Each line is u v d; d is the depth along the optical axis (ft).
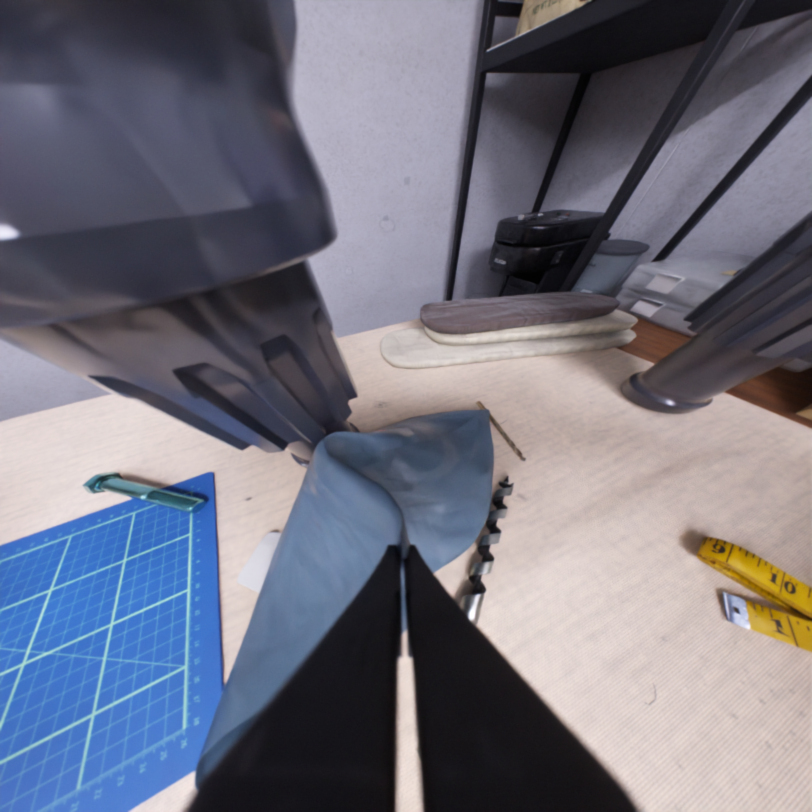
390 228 1.985
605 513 0.657
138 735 0.434
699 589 0.534
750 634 0.481
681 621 0.500
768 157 1.263
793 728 0.402
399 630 0.181
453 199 1.987
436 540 0.568
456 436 0.716
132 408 1.102
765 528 0.608
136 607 0.568
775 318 0.533
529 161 1.971
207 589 0.584
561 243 1.729
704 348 0.695
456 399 1.009
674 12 0.905
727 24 0.738
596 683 0.449
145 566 0.629
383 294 2.470
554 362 1.143
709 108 1.337
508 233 1.743
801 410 0.868
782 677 0.440
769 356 0.569
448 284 2.533
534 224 1.607
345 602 0.381
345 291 2.286
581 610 0.522
